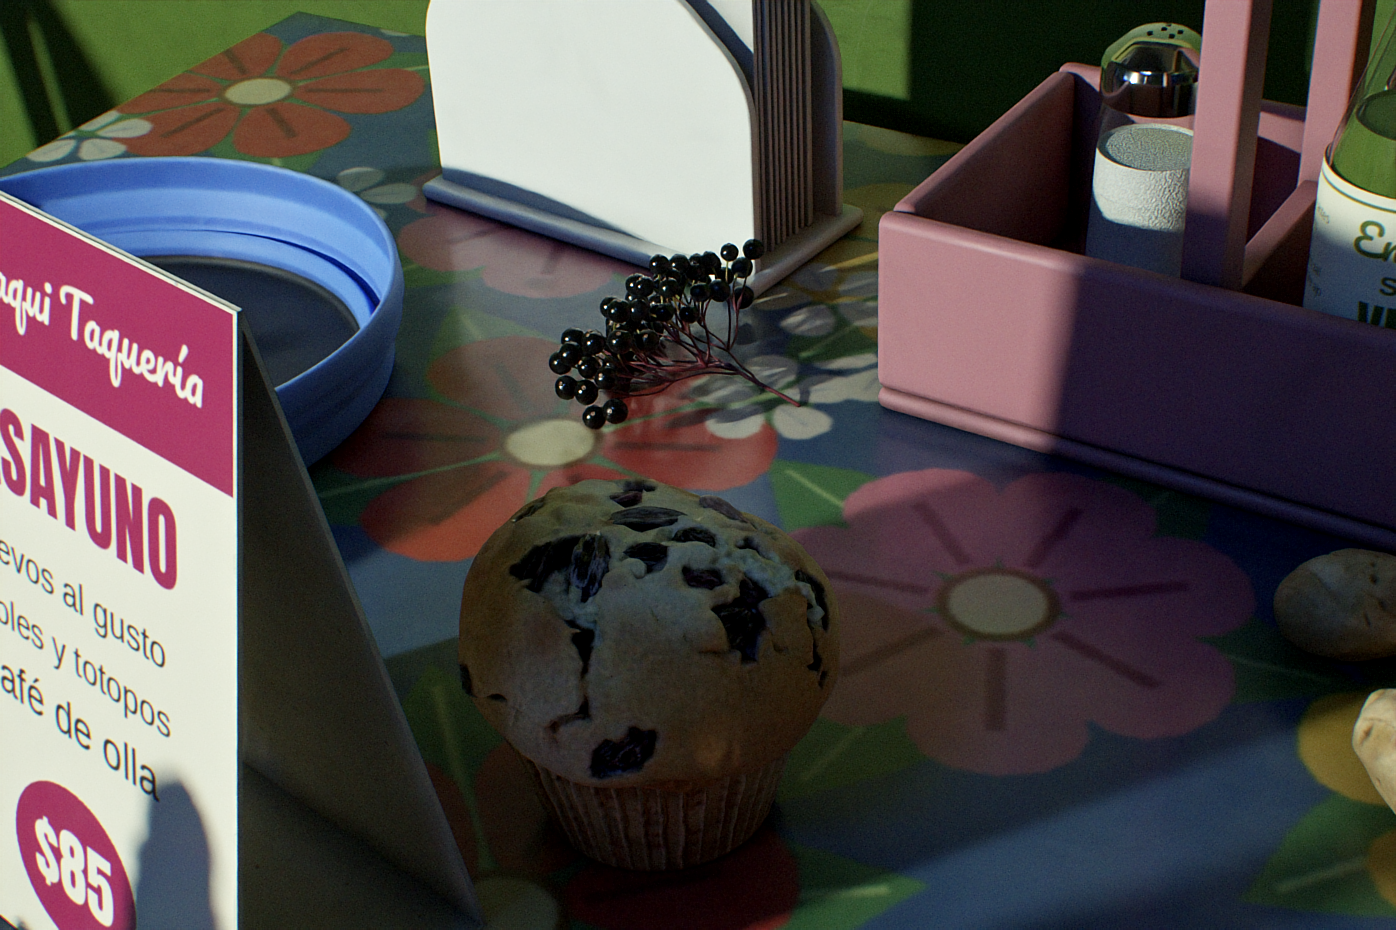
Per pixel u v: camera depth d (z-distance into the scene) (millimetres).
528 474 597
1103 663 519
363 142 784
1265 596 539
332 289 677
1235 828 470
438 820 429
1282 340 536
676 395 629
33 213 376
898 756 493
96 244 365
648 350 606
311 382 580
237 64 849
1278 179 644
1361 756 466
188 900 403
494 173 726
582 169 700
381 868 467
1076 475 587
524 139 709
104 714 406
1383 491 542
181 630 379
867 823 475
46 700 420
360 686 412
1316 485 552
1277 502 562
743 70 654
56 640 410
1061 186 676
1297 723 498
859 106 892
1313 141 615
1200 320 546
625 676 421
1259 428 553
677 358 647
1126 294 554
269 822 480
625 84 671
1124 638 527
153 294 357
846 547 562
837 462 596
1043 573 550
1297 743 492
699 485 589
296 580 400
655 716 420
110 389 374
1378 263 524
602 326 665
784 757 463
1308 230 611
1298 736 494
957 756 492
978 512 573
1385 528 550
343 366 590
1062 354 574
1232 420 556
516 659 425
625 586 424
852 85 889
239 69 845
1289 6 778
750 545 443
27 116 1165
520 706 425
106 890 424
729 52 644
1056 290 565
